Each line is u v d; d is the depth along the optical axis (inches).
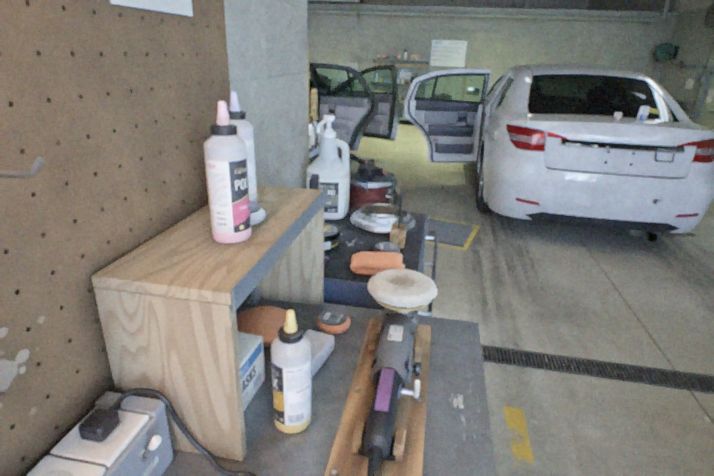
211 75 35.06
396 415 30.96
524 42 380.26
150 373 26.15
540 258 144.65
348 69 211.94
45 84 20.60
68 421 24.08
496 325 107.37
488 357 95.86
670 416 81.66
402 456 27.31
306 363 28.19
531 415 80.60
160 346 25.23
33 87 20.01
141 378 26.43
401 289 36.59
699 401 85.60
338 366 36.31
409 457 27.77
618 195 136.67
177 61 30.46
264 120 49.18
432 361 37.35
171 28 29.44
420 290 36.70
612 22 363.82
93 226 24.43
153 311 24.38
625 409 82.88
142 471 24.42
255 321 39.75
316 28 405.57
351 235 57.20
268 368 35.76
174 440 27.91
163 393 26.56
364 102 218.42
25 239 20.40
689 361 97.09
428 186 219.43
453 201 198.19
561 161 138.78
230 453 27.44
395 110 259.60
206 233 30.35
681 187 134.10
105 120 24.50
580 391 86.96
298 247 42.71
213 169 27.06
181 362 25.39
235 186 27.60
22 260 20.36
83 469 21.53
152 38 27.67
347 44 405.87
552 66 183.06
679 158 132.88
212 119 35.90
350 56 409.20
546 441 75.23
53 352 22.62
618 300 120.92
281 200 37.61
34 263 21.00
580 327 107.92
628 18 354.12
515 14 367.19
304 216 34.29
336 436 29.08
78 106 22.59
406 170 248.16
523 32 377.70
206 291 23.25
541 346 100.16
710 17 277.17
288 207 36.00
